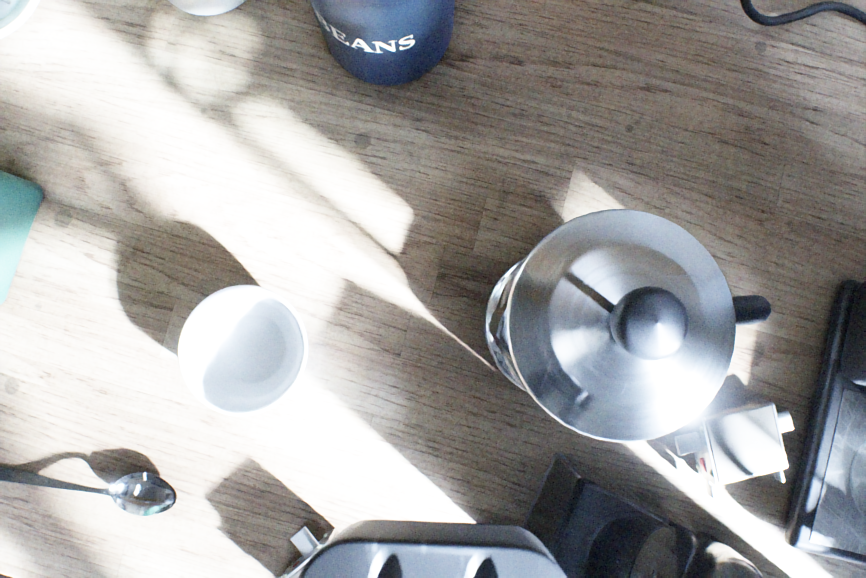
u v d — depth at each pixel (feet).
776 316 1.505
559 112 1.542
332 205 1.525
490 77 1.548
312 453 1.482
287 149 1.535
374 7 1.147
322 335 1.502
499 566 0.353
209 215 1.523
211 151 1.534
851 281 1.447
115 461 1.481
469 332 1.502
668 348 0.795
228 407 1.407
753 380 1.494
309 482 1.477
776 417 1.395
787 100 1.544
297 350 1.458
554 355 0.910
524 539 0.378
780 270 1.513
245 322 1.478
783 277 1.512
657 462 1.481
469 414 1.488
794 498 1.434
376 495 1.475
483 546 0.356
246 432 1.486
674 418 0.920
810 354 1.499
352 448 1.483
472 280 1.512
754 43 1.554
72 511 1.472
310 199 1.526
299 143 1.536
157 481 1.462
